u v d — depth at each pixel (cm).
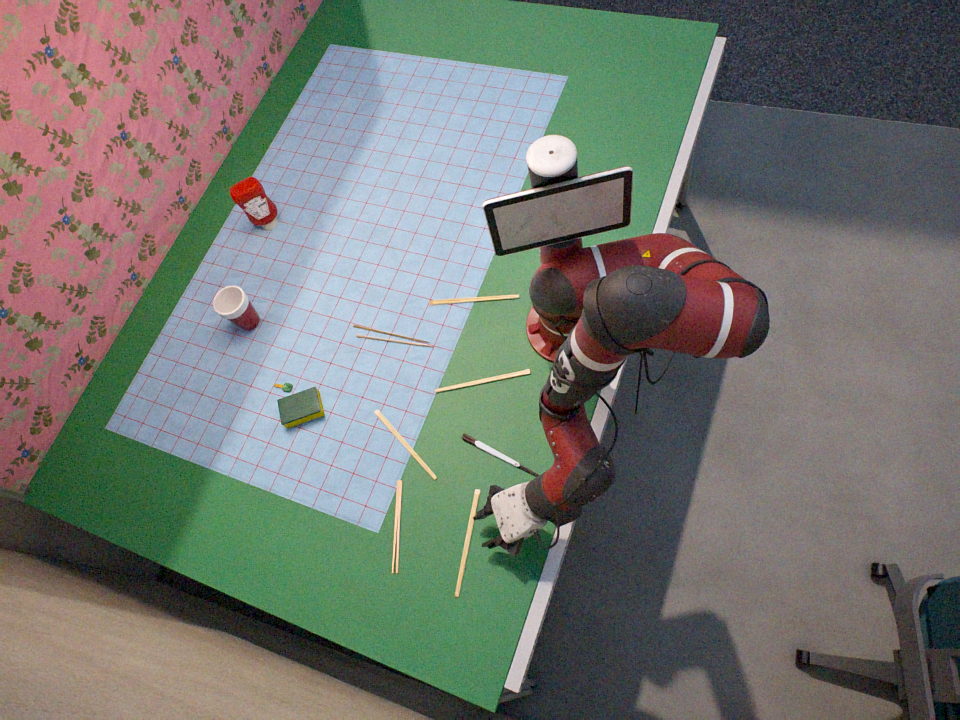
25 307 159.5
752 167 270.1
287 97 214.4
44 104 150.9
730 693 197.3
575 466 119.8
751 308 88.2
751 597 206.7
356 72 213.4
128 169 176.5
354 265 182.6
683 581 212.0
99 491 168.1
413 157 194.7
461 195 186.0
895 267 242.2
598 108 190.3
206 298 186.9
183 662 115.1
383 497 154.4
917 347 229.0
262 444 165.4
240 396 172.0
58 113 154.5
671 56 193.5
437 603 142.8
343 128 204.3
